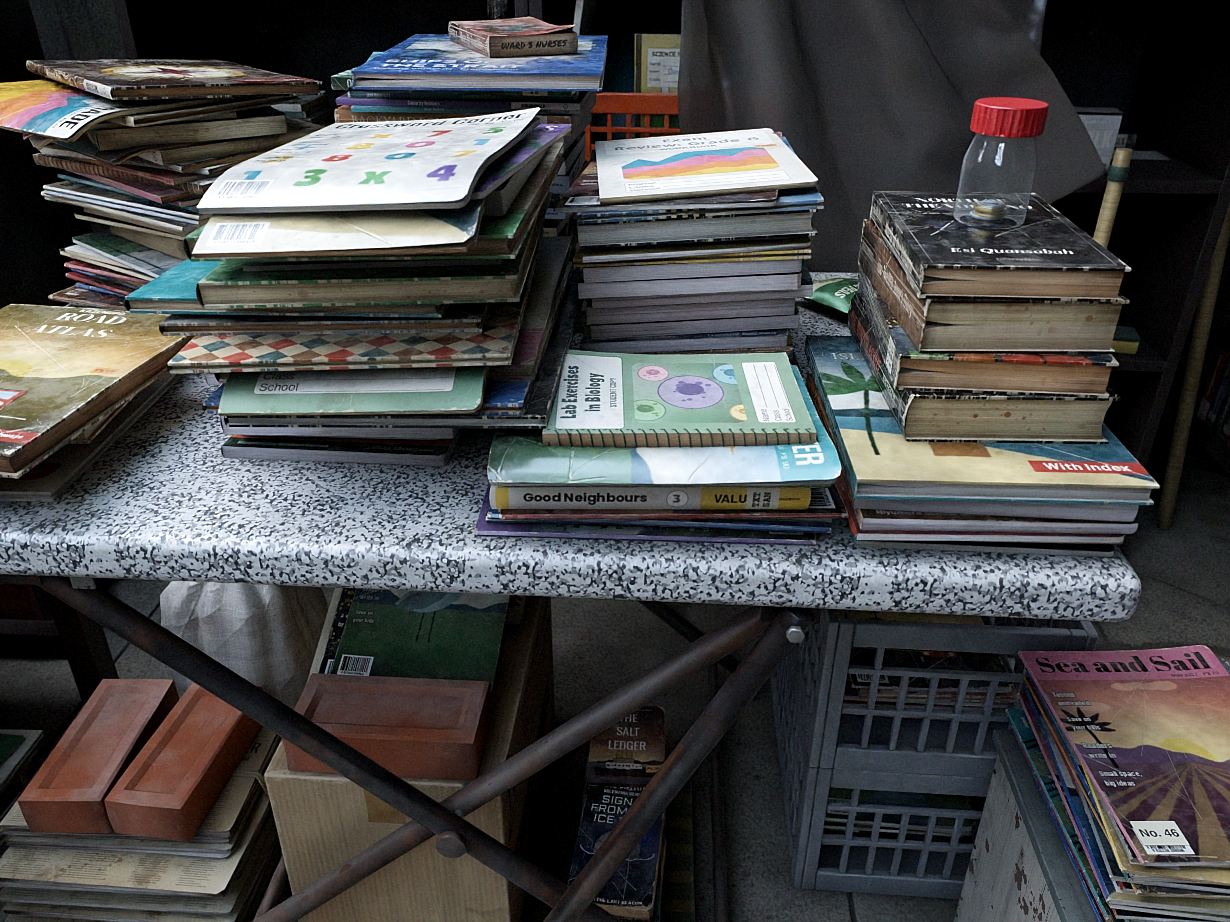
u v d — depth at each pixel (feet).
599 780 4.343
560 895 3.419
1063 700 3.345
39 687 5.595
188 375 3.484
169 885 3.918
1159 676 3.452
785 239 2.958
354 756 3.175
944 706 4.197
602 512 2.521
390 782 3.212
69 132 3.211
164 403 3.284
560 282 3.271
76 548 2.594
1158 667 3.491
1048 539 2.466
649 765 4.417
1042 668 3.487
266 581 2.609
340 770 3.159
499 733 3.798
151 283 2.698
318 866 3.849
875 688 3.813
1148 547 6.857
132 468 2.900
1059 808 3.284
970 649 3.679
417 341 2.523
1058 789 3.252
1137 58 6.462
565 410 2.581
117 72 3.703
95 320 3.196
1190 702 3.340
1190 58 5.875
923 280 2.461
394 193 2.256
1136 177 5.556
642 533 2.572
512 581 2.549
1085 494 2.411
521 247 2.652
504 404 2.476
